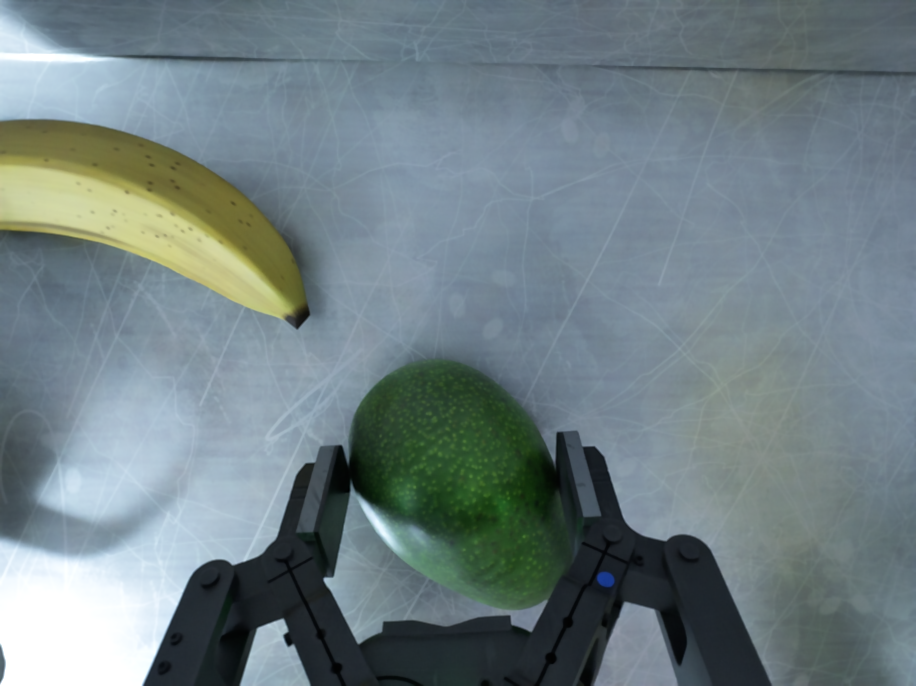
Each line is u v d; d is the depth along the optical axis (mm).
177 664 128
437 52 217
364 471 180
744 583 245
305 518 161
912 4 183
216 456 232
